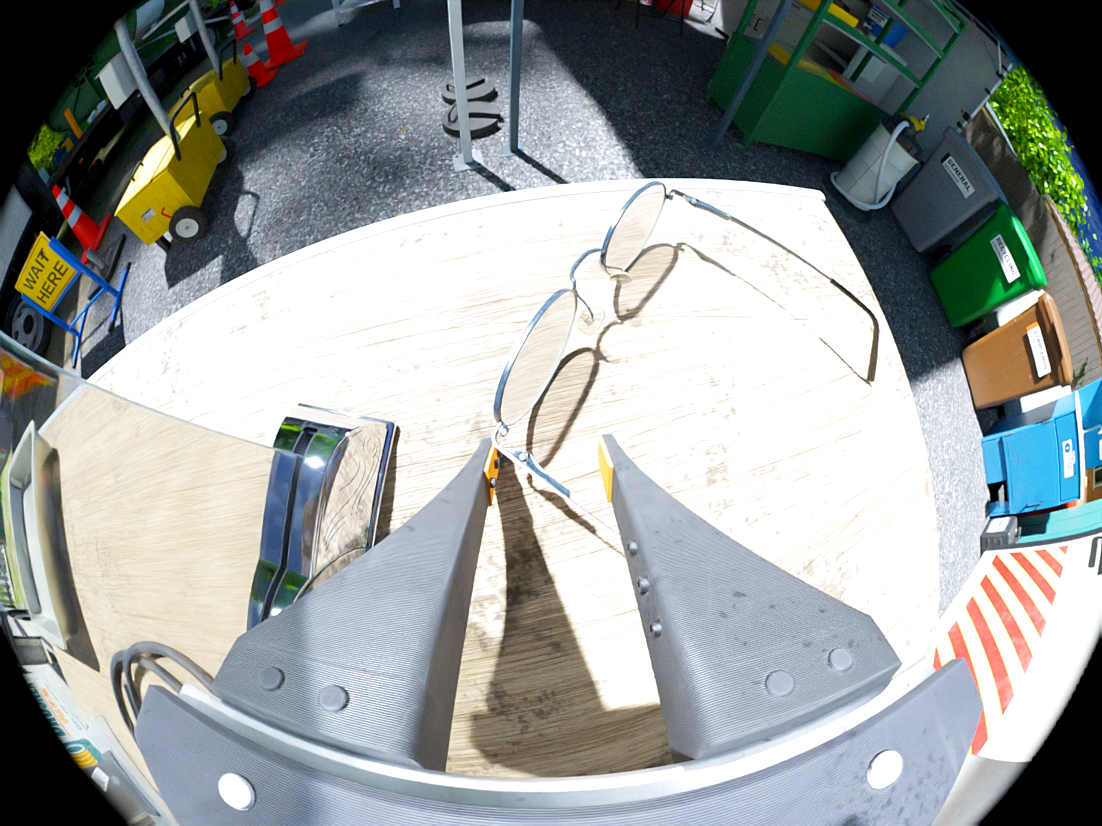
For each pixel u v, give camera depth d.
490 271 0.148
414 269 0.146
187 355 0.129
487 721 0.111
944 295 1.312
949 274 1.218
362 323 0.139
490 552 0.125
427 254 0.148
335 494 0.104
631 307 0.149
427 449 0.131
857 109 1.010
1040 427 0.694
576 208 0.159
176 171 0.746
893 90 1.105
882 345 0.162
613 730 0.113
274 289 0.140
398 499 0.127
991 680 0.158
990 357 1.051
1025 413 0.947
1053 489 0.556
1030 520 0.845
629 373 0.143
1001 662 0.166
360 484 0.115
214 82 0.852
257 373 0.131
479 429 0.134
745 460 0.140
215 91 0.912
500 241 0.152
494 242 0.151
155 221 0.847
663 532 0.074
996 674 0.157
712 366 0.147
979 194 0.737
